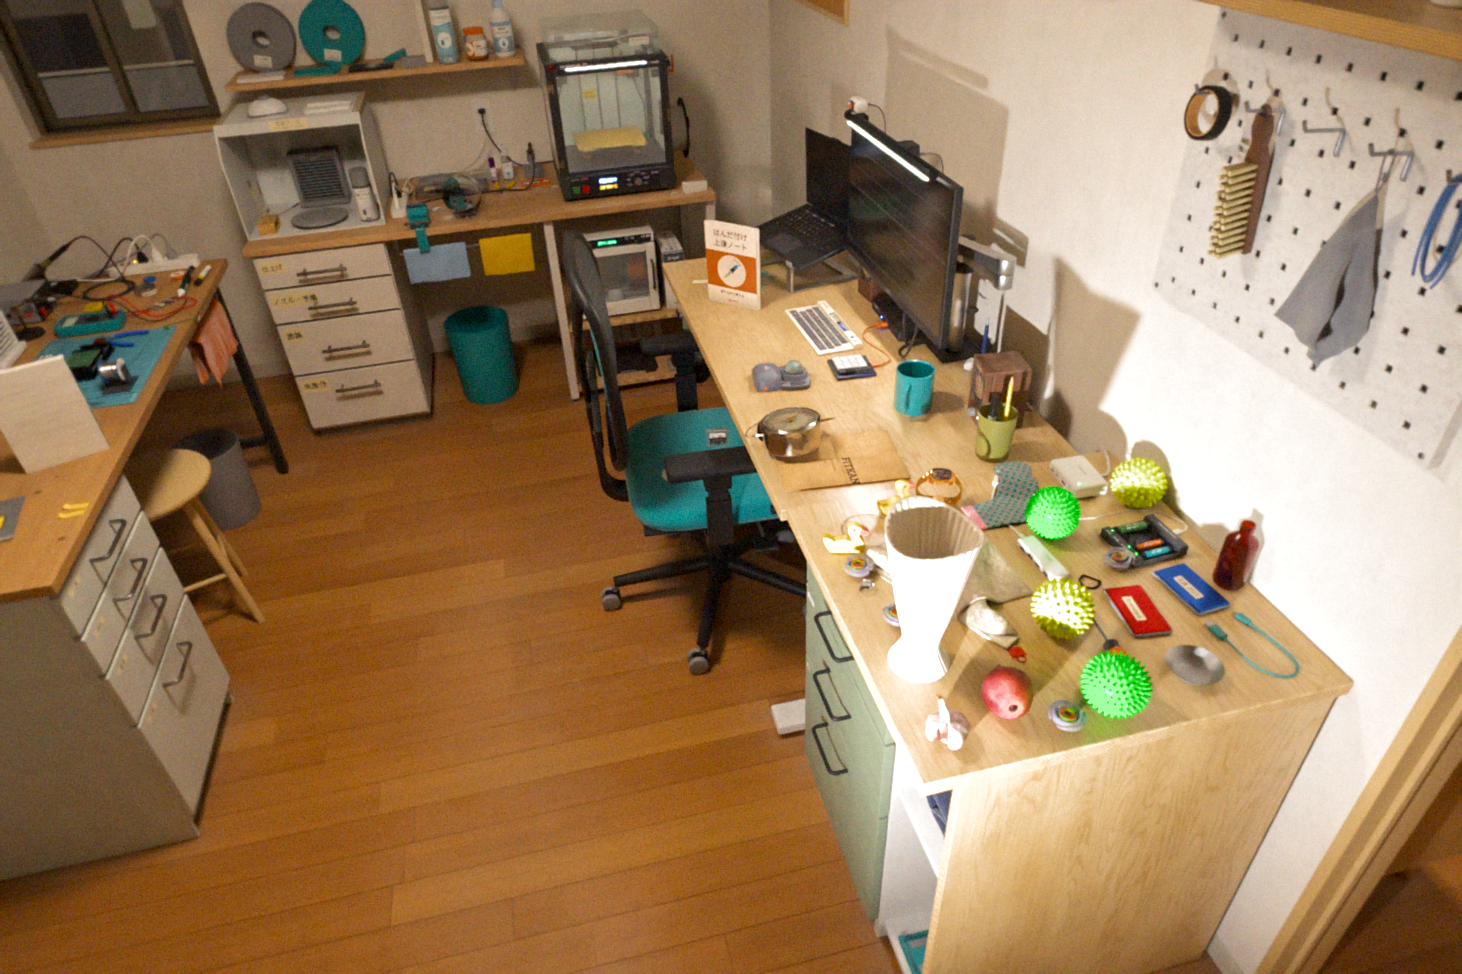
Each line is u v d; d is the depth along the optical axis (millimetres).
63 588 1612
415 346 3235
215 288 2601
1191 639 1339
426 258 2983
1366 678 1244
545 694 2278
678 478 1917
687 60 3388
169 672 1951
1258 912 1546
